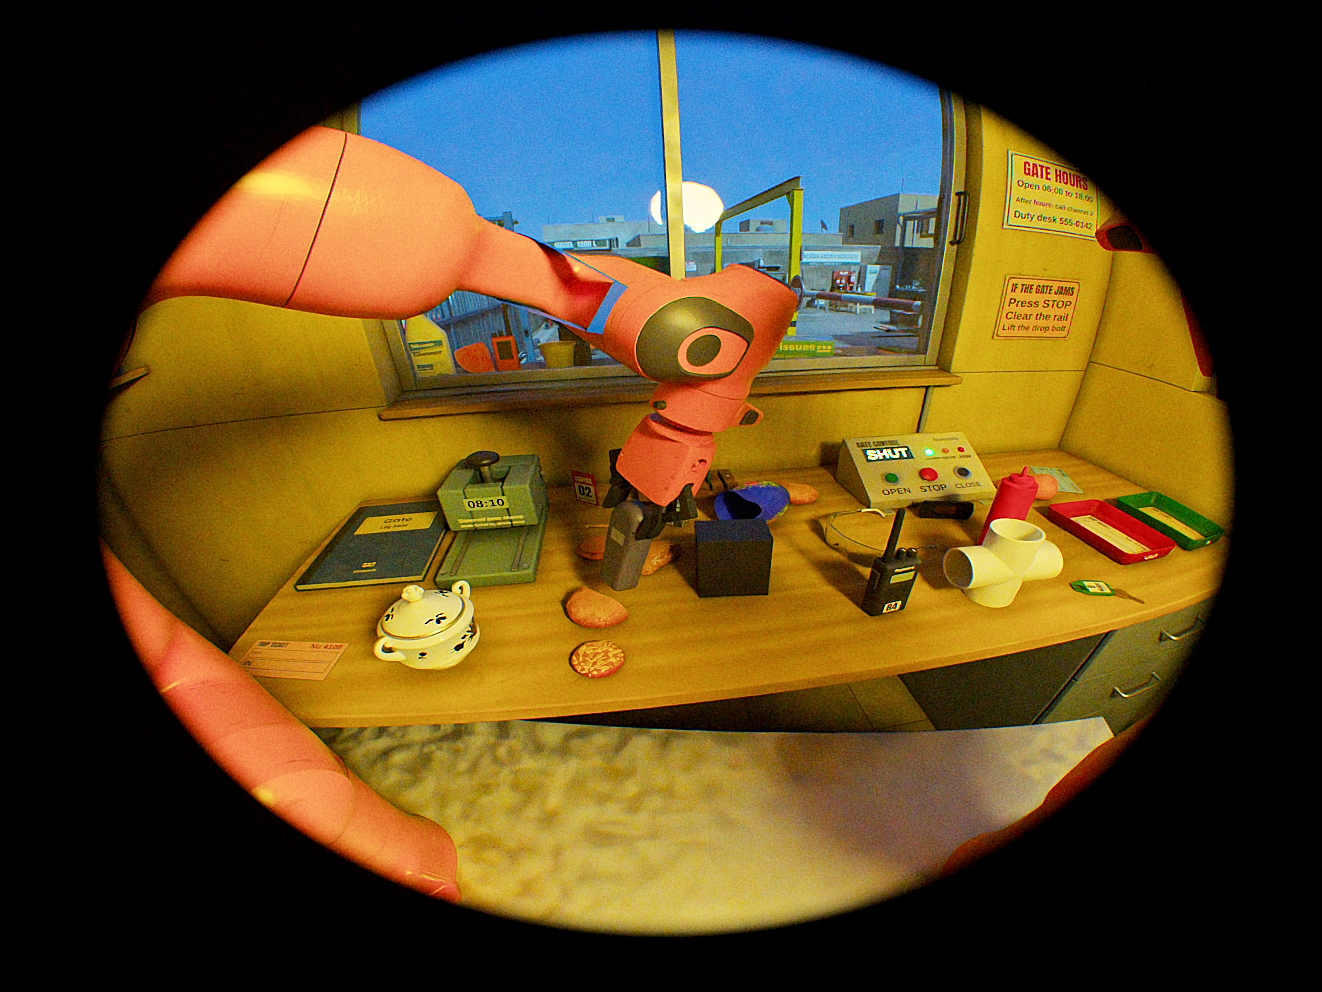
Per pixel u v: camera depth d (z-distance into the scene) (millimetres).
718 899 395
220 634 1252
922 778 511
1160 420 912
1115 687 783
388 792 511
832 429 1108
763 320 407
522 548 800
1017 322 1003
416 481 1057
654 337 351
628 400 960
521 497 804
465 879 411
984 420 1143
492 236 320
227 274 171
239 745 217
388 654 524
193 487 991
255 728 235
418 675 575
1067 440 1183
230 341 835
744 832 467
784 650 601
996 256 918
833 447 1136
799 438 1111
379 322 934
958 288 980
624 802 507
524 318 6298
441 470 1050
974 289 955
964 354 1038
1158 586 653
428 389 1050
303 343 861
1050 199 849
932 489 945
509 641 633
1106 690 784
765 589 700
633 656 602
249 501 1031
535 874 423
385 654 519
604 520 938
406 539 864
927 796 487
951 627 620
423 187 198
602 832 473
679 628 647
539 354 6819
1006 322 1000
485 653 612
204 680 263
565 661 597
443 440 1011
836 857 430
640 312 351
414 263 211
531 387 1017
